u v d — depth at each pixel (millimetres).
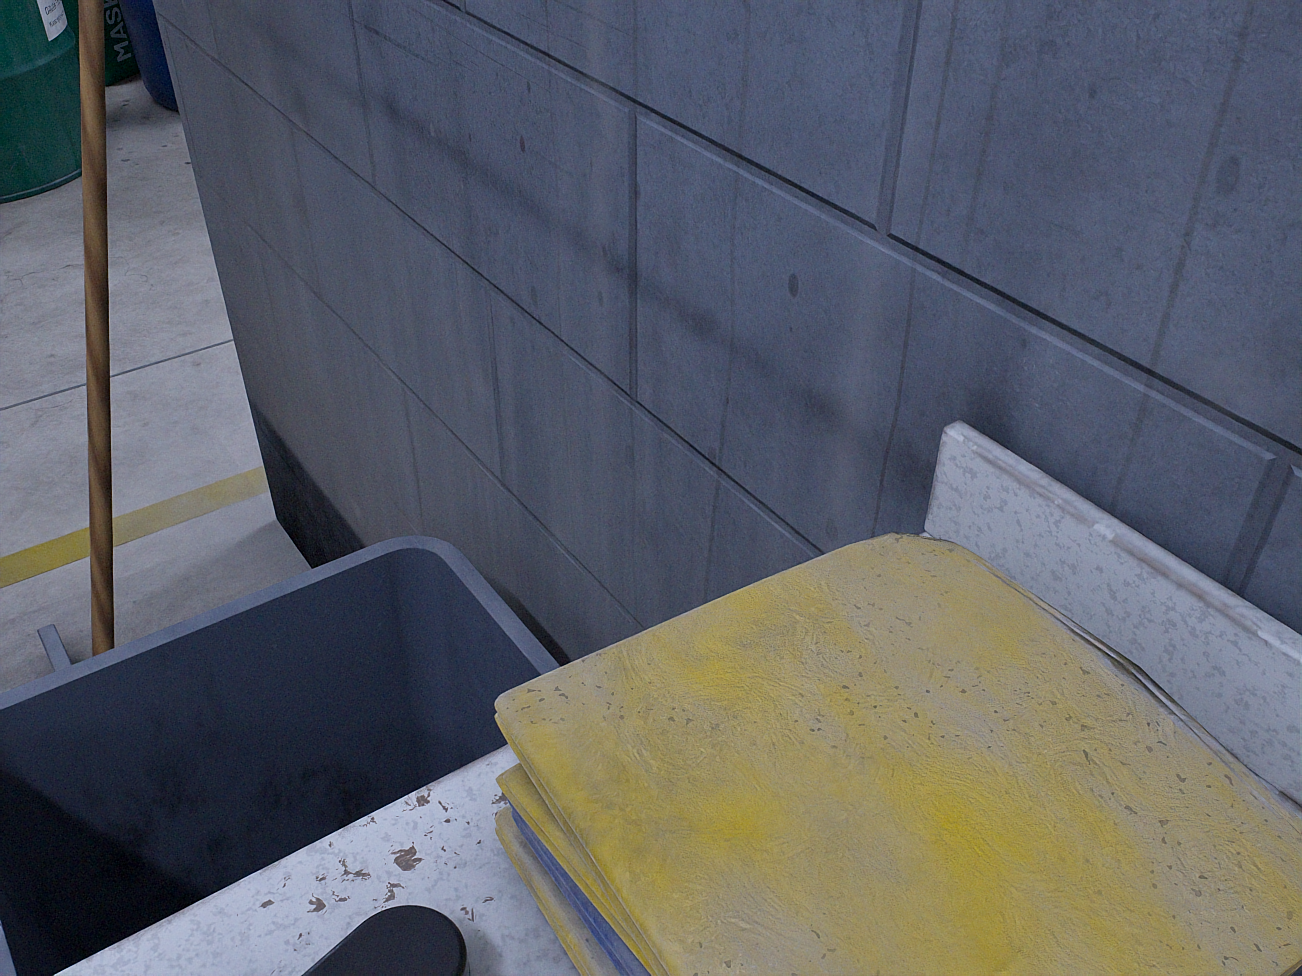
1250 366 419
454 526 1219
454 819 436
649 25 642
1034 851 333
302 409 1577
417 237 1026
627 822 340
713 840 335
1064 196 459
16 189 2948
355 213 1136
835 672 387
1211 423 440
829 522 665
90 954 1047
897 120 517
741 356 680
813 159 571
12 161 2912
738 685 383
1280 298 401
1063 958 308
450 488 1188
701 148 642
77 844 998
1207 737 374
